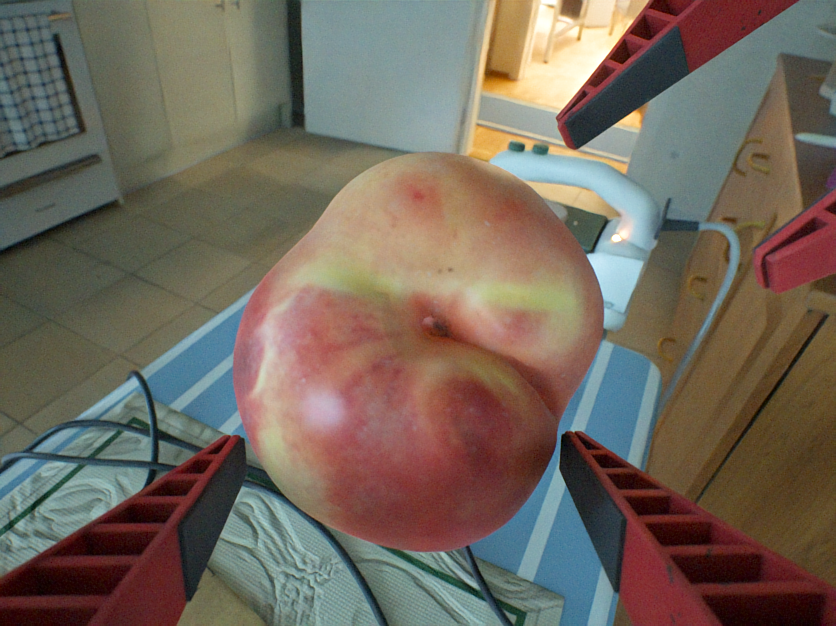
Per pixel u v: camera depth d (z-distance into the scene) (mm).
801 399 708
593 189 526
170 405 410
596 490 110
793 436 740
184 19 2293
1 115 1723
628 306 541
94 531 93
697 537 96
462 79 2748
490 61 4382
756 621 79
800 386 700
